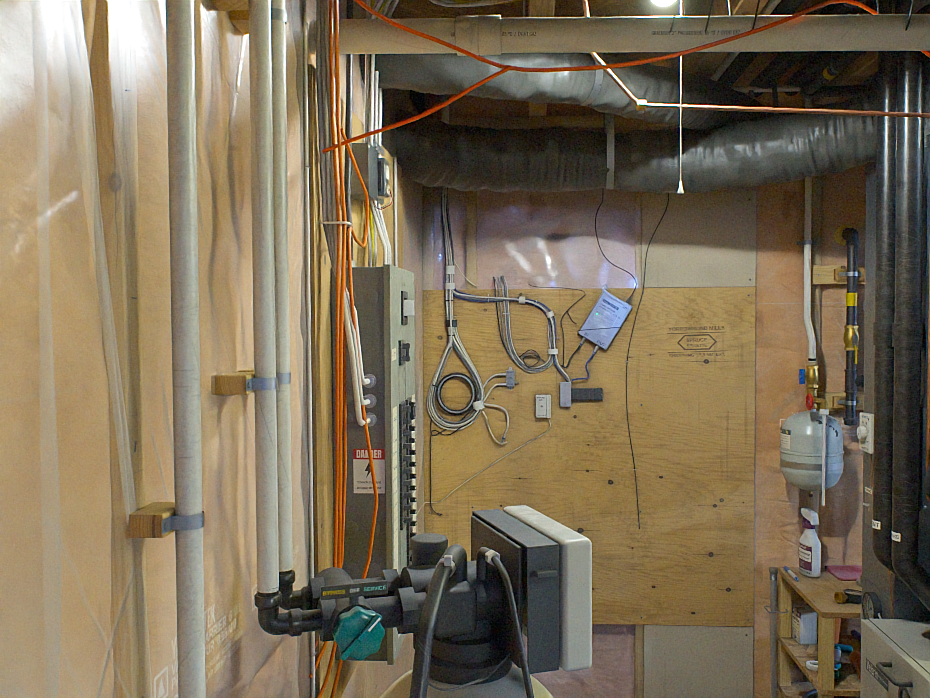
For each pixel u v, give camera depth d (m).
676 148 2.668
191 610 0.886
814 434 2.968
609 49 1.601
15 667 0.682
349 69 1.790
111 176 0.864
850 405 3.093
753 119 2.777
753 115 2.773
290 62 1.493
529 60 2.113
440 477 3.284
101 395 0.821
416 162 2.637
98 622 0.812
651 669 3.256
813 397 3.026
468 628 1.175
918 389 2.189
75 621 0.773
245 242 1.245
